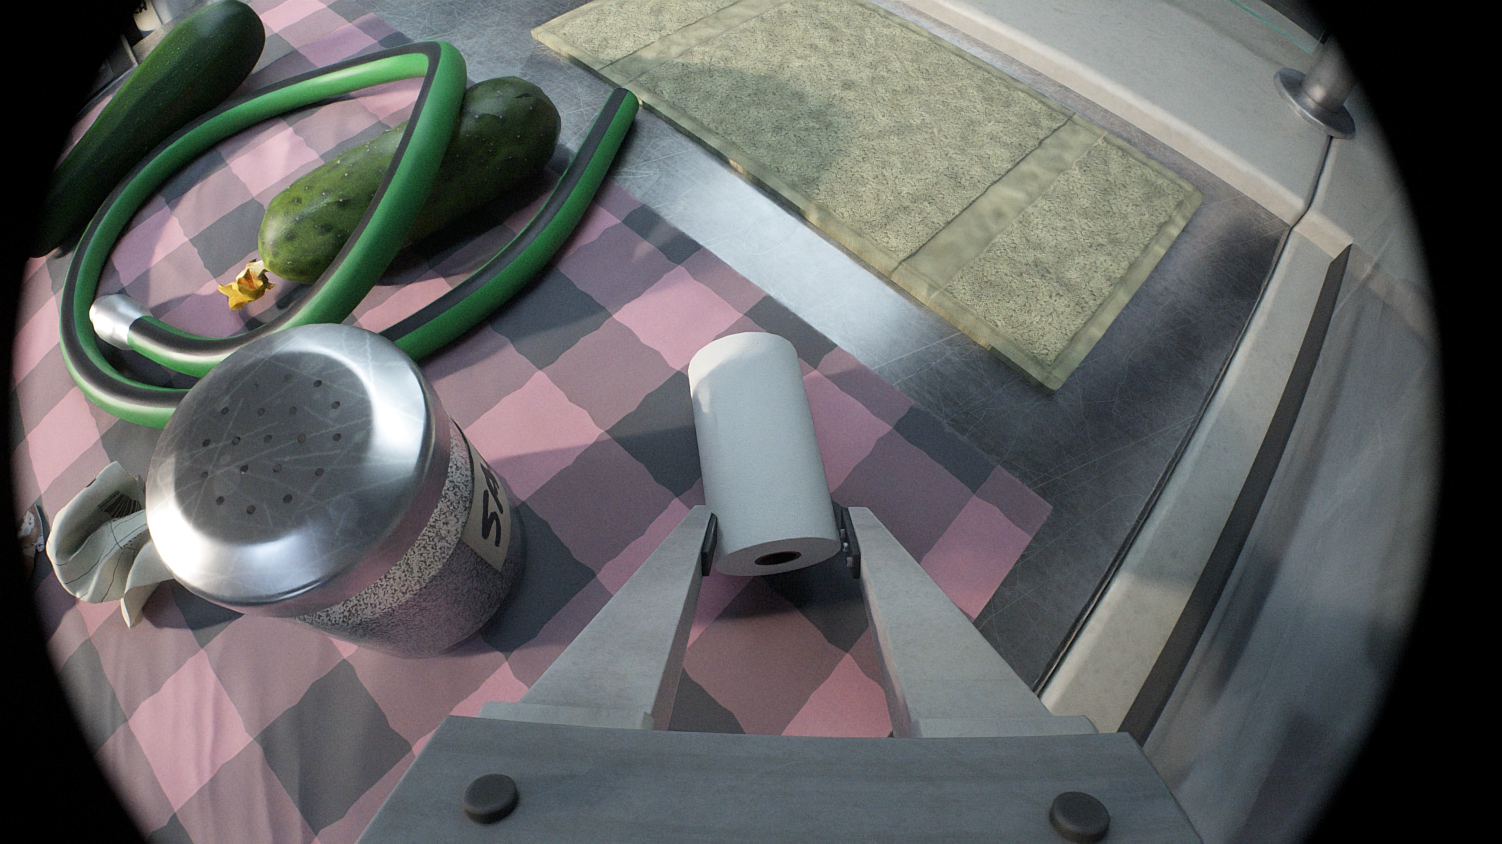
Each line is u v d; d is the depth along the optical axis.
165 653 0.188
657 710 0.105
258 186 0.292
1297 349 0.265
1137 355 0.259
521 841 0.061
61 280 0.264
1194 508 0.226
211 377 0.137
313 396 0.132
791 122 0.316
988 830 0.061
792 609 0.204
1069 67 0.343
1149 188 0.305
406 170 0.213
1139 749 0.069
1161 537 0.220
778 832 0.062
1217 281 0.282
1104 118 0.338
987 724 0.091
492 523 0.174
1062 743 0.072
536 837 0.061
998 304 0.263
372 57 0.298
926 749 0.073
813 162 0.302
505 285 0.249
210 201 0.288
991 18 0.358
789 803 0.066
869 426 0.238
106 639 0.187
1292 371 0.253
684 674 0.194
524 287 0.264
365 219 0.211
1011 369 0.253
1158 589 0.211
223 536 0.117
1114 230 0.288
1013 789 0.066
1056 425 0.241
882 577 0.145
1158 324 0.267
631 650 0.118
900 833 0.061
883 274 0.275
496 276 0.247
